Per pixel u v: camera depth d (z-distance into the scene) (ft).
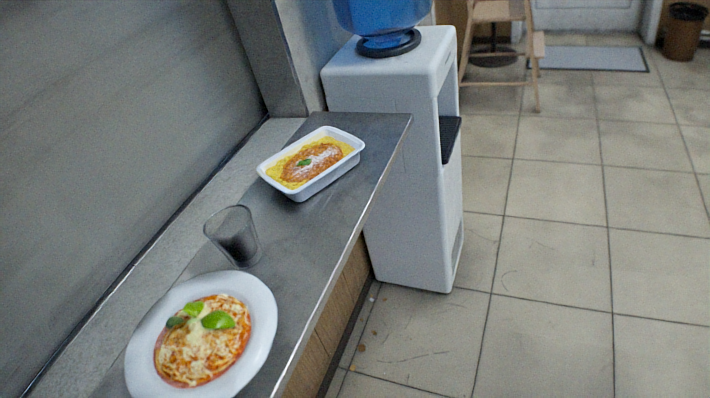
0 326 1.879
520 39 10.896
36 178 2.015
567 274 5.236
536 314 4.910
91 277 2.377
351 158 2.895
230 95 3.370
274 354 1.958
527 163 7.023
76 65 2.143
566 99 8.289
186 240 2.723
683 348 4.178
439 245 4.684
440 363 4.695
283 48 3.254
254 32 3.241
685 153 6.442
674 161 6.357
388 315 5.308
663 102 7.614
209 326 1.887
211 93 3.167
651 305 4.652
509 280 5.350
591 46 9.846
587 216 5.888
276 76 3.475
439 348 4.836
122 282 2.533
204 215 2.891
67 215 2.202
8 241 1.903
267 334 1.901
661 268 4.987
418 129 3.678
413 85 3.390
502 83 8.022
